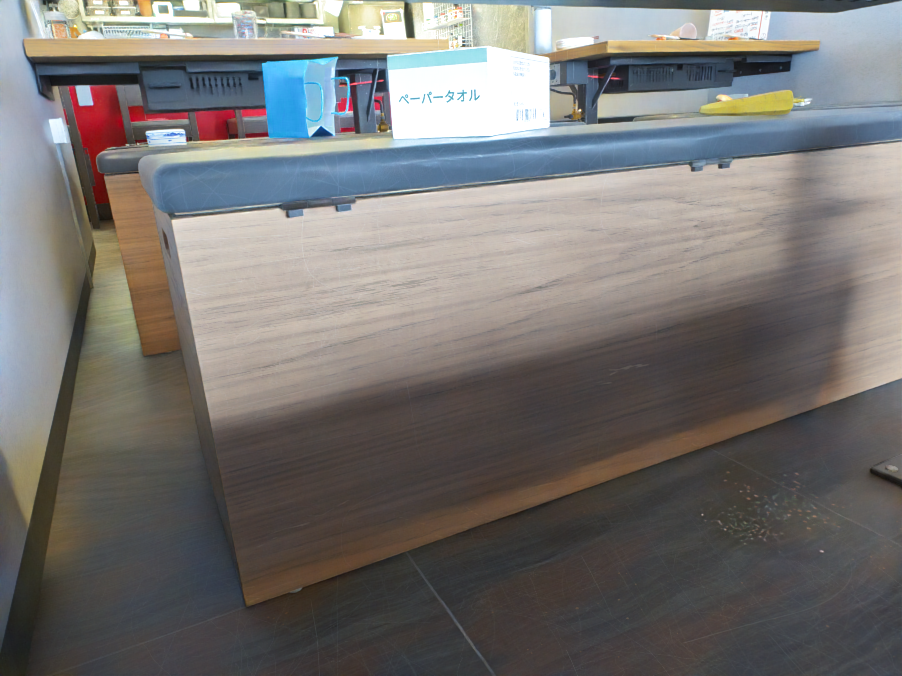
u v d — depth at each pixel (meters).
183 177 0.506
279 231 0.557
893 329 1.020
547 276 0.695
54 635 0.621
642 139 0.696
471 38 5.871
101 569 0.713
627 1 0.540
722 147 0.749
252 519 0.615
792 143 0.799
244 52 1.834
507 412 0.719
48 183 1.552
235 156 0.545
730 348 0.858
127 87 3.466
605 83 2.723
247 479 0.603
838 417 0.957
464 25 5.966
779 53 2.961
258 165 0.531
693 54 2.739
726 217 0.792
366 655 0.576
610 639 0.577
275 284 0.567
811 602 0.606
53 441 0.932
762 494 0.779
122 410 1.132
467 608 0.624
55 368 1.084
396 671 0.557
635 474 0.838
